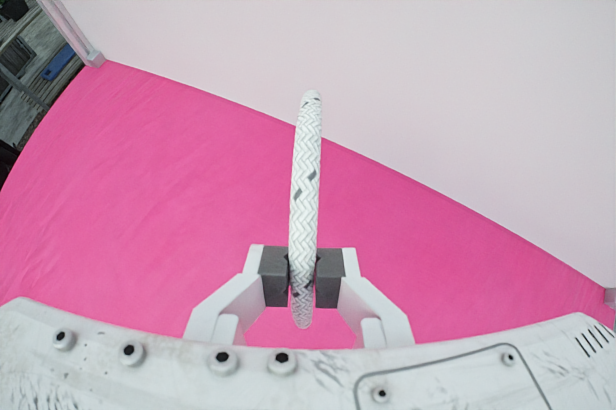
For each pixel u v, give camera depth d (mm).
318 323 371
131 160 425
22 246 343
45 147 417
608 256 325
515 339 52
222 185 424
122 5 298
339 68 298
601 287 419
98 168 414
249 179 431
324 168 447
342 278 81
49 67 1094
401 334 62
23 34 1644
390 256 410
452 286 402
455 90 249
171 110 464
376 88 303
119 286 355
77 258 357
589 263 379
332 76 316
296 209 83
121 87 478
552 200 308
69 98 463
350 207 430
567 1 111
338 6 218
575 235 340
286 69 337
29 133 1222
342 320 374
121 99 467
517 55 177
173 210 404
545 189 299
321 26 249
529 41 159
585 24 115
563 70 160
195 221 402
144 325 341
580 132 197
